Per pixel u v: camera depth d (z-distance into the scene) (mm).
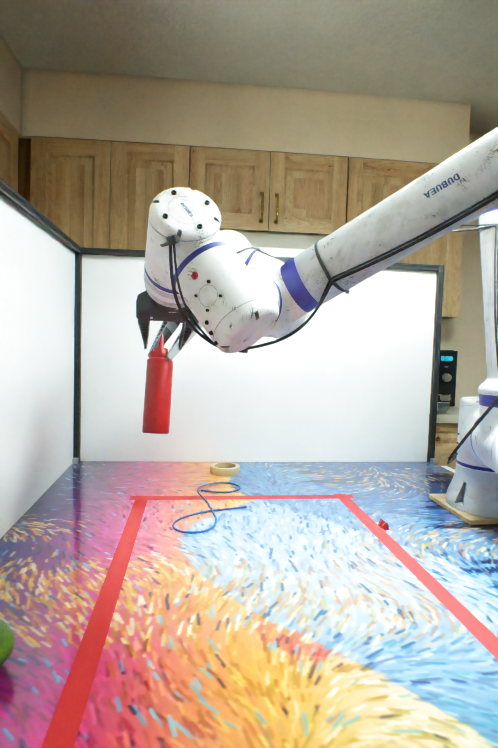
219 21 1885
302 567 948
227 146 2353
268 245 2288
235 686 610
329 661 665
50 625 728
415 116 2435
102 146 2293
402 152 2440
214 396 1757
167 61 2171
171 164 2338
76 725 538
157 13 1846
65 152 2279
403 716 566
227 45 2040
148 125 2310
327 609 798
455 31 1894
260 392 1775
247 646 694
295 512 1260
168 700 582
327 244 723
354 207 2431
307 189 2403
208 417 1759
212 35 1975
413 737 535
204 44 2037
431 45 1991
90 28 1945
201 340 1739
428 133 2447
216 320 653
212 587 860
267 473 1632
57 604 787
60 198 2290
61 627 724
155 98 2306
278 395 1783
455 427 2259
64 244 1506
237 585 870
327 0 1748
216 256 667
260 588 862
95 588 843
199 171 2345
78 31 1965
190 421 1753
